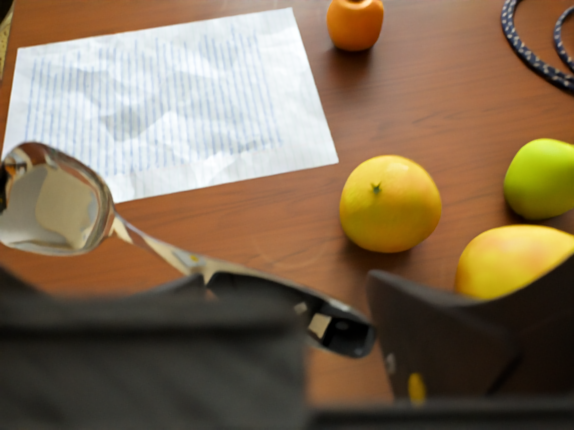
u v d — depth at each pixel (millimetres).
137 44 401
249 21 413
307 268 292
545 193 275
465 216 309
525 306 59
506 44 393
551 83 369
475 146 339
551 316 54
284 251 299
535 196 279
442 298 92
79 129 353
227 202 318
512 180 294
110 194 190
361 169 271
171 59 391
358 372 260
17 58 395
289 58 389
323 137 345
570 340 50
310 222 309
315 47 395
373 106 360
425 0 424
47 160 199
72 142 347
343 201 273
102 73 384
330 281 288
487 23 407
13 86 378
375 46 394
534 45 391
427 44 394
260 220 311
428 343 94
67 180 201
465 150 337
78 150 343
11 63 392
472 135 344
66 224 201
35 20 420
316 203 317
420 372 101
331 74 379
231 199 319
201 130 351
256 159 336
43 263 298
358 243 276
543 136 342
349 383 257
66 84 378
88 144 346
